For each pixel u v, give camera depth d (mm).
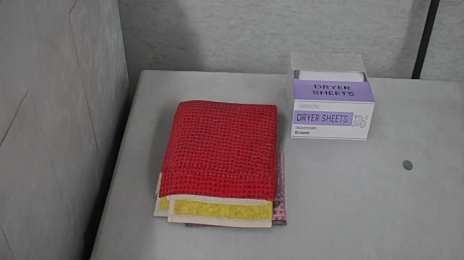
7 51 367
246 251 524
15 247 384
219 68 918
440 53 879
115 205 567
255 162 564
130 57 911
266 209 542
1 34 357
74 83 522
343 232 543
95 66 592
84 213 565
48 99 451
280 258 518
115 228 543
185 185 552
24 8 395
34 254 422
